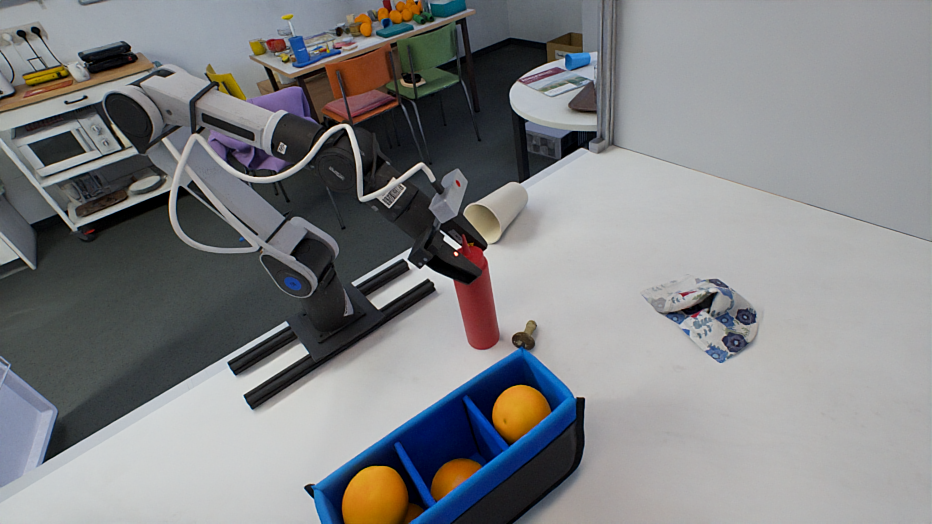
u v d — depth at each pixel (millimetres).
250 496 613
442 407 525
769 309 717
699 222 901
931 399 578
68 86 2734
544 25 4655
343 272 2435
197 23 3398
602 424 614
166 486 643
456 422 553
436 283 881
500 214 913
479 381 542
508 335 756
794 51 790
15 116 2658
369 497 451
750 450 562
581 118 1705
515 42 5080
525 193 996
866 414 575
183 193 3466
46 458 1820
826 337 665
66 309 2557
